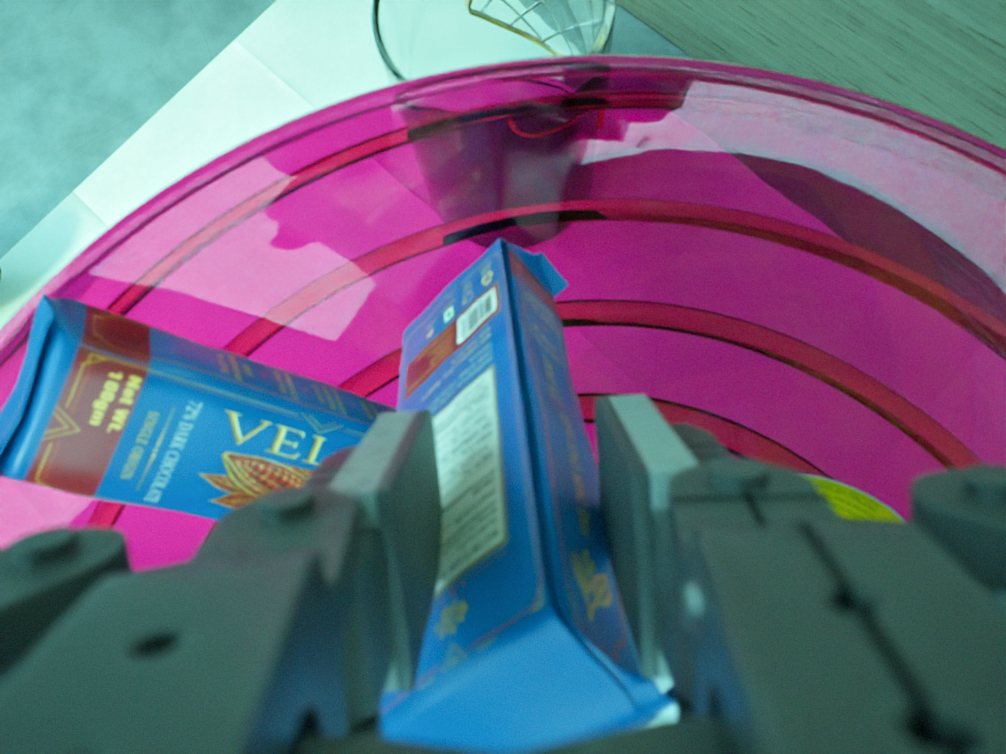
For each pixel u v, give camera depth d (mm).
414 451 90
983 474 58
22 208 348
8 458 141
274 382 164
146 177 346
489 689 87
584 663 84
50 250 342
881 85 270
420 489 92
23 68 365
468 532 104
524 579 89
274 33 357
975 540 54
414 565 84
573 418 130
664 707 86
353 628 65
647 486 72
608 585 100
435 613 98
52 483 144
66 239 342
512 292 149
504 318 139
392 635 76
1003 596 53
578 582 94
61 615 56
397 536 75
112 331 149
